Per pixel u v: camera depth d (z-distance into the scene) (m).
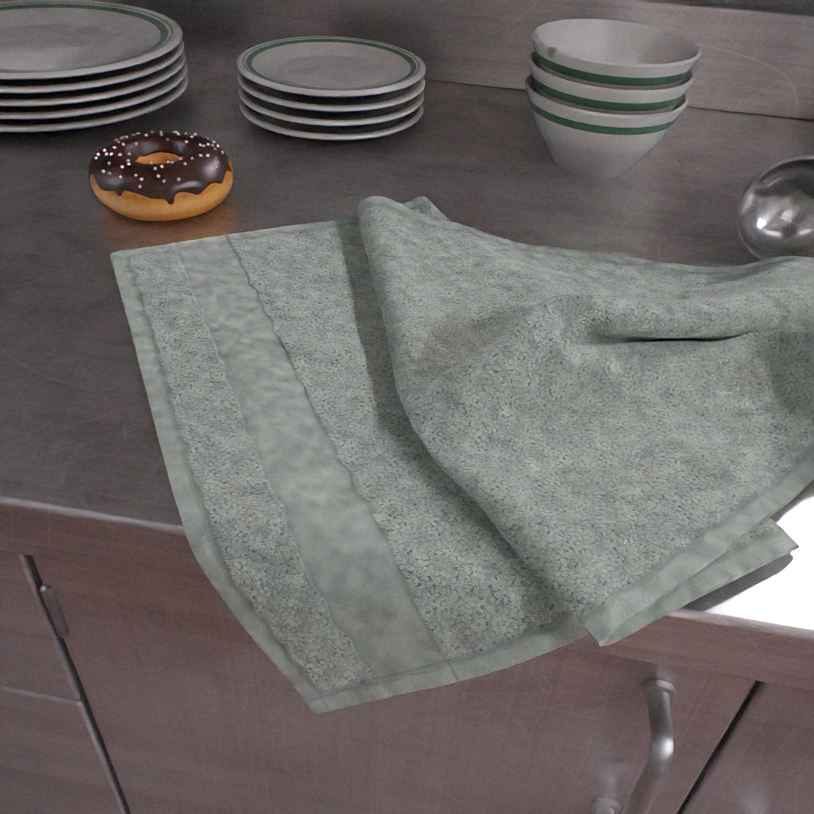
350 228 0.587
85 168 0.656
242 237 0.568
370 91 0.677
